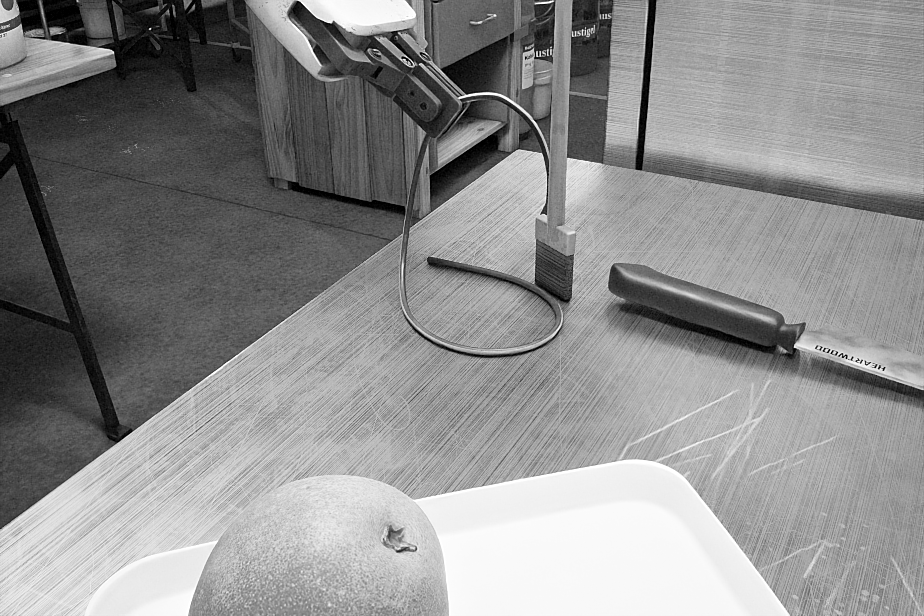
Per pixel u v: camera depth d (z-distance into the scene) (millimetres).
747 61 778
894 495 456
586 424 510
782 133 791
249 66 4394
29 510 456
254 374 557
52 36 4161
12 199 3040
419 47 632
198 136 3544
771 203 765
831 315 607
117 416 1991
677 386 540
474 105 3259
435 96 609
